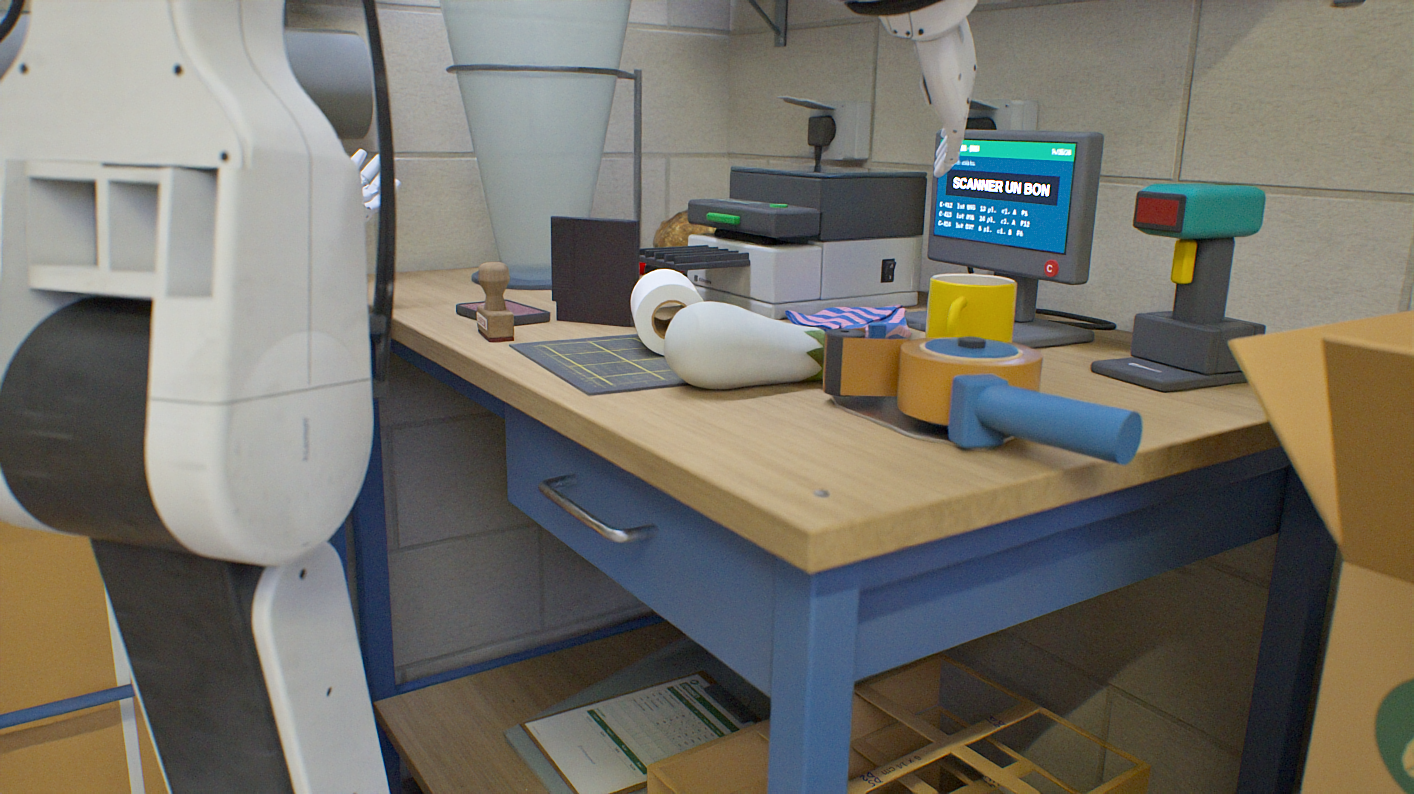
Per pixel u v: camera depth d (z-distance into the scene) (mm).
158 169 592
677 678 1699
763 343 902
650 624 1931
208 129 579
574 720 1571
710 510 694
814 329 943
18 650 1021
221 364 572
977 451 762
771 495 662
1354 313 1044
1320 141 1052
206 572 660
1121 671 1326
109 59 592
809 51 1681
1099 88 1253
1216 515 978
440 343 1101
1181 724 1264
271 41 651
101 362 603
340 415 676
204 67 584
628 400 882
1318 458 652
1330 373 555
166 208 574
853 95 1608
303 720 722
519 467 1042
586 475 917
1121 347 1140
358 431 697
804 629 665
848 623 677
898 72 1524
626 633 1886
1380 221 1015
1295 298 1091
